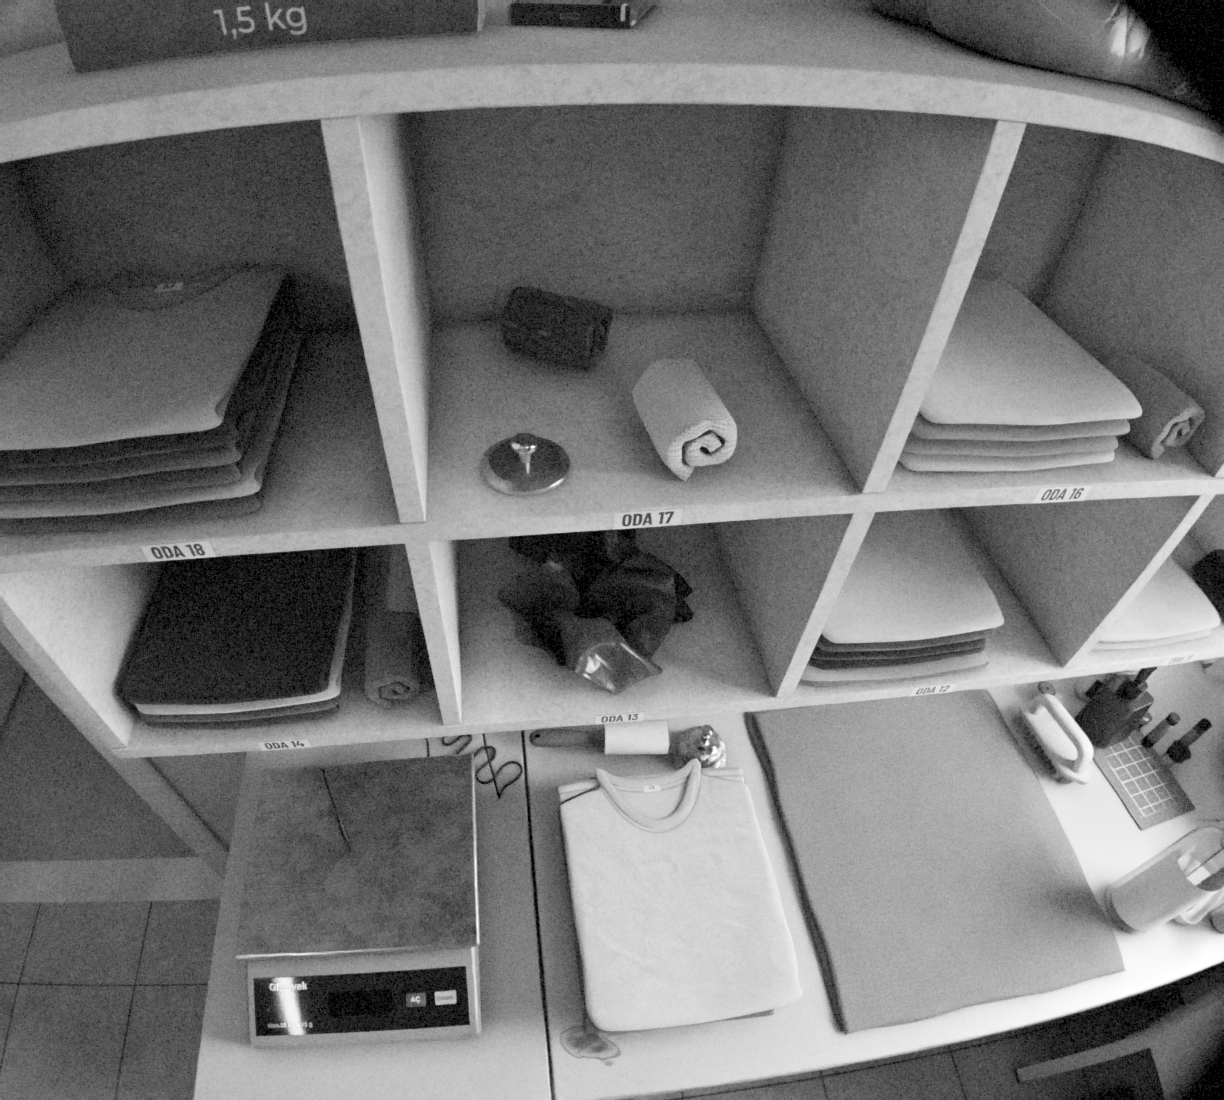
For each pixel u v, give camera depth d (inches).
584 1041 34.47
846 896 38.73
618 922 35.30
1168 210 21.06
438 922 34.65
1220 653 29.66
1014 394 20.20
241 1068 33.41
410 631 28.26
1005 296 24.49
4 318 20.66
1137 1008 61.53
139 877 72.92
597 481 20.72
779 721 46.40
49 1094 58.18
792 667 26.69
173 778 52.19
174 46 13.68
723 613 31.24
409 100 11.98
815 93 12.33
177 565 30.52
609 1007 32.45
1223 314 19.65
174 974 66.41
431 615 22.60
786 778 43.68
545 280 26.29
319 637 27.72
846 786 43.23
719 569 33.01
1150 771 43.25
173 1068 60.67
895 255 17.26
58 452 17.68
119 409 17.91
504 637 30.46
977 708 46.68
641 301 27.23
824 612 24.31
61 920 69.45
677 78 12.05
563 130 22.44
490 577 32.81
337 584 29.71
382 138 15.34
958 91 12.32
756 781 43.97
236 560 30.95
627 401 23.43
